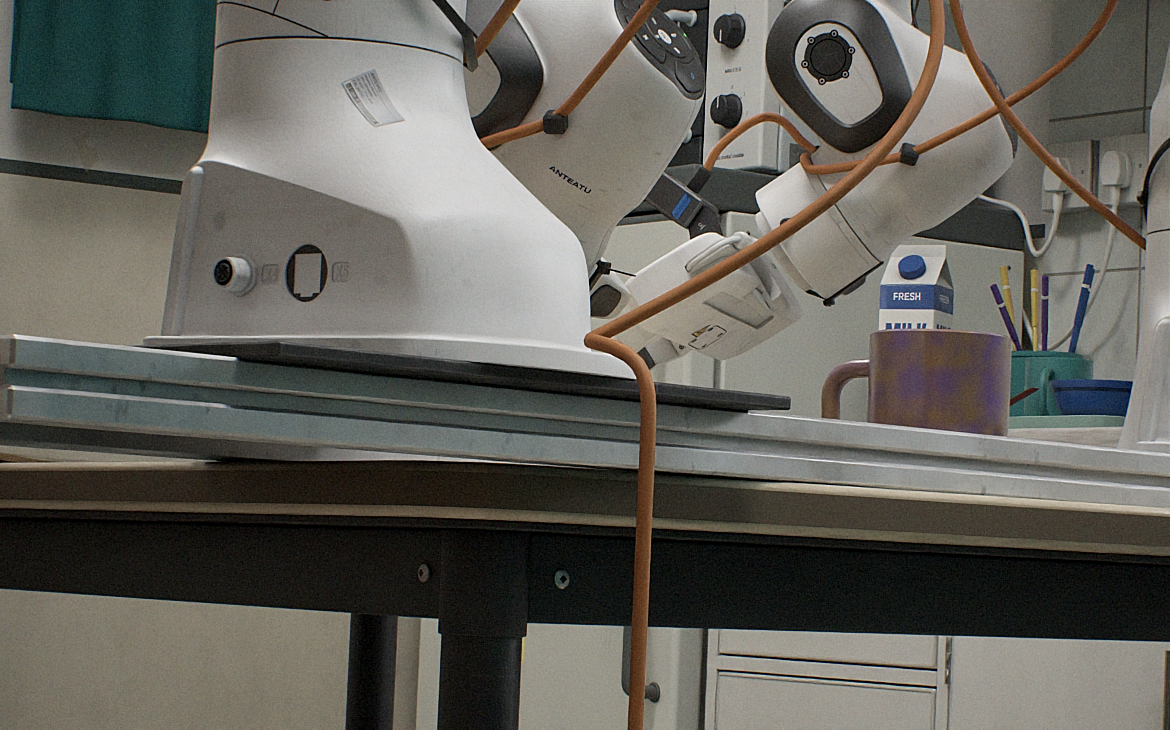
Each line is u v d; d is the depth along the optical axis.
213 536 1.531
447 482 1.307
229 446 1.440
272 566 1.484
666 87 1.669
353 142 1.290
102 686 3.825
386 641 2.301
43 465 1.596
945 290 3.586
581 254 1.309
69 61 3.732
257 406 1.181
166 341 1.289
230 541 1.518
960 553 1.477
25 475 1.606
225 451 1.438
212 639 3.921
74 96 3.731
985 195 4.068
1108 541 1.518
